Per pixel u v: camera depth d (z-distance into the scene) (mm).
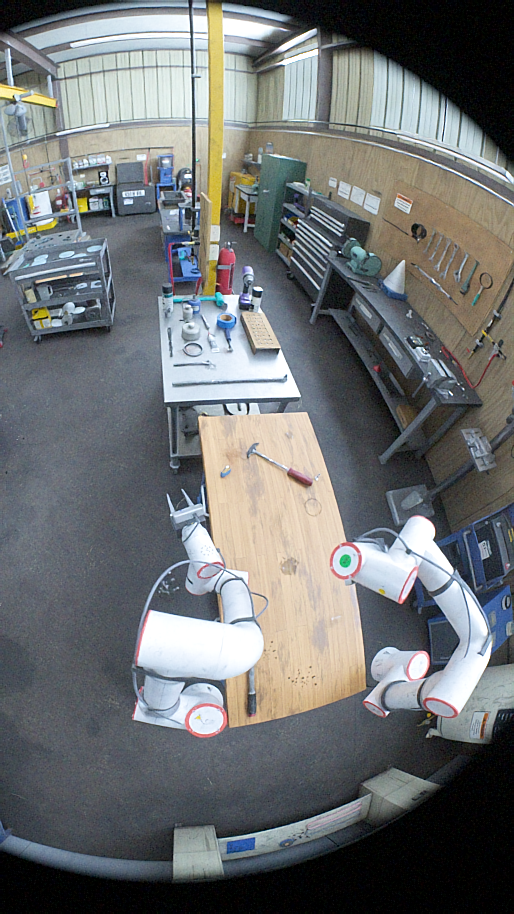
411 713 985
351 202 2395
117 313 3327
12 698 1278
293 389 1470
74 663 1466
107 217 5936
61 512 2035
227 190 5798
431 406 1524
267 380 1496
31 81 2566
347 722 1099
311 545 1039
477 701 527
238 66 2642
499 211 609
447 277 1462
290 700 718
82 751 1102
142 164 5097
